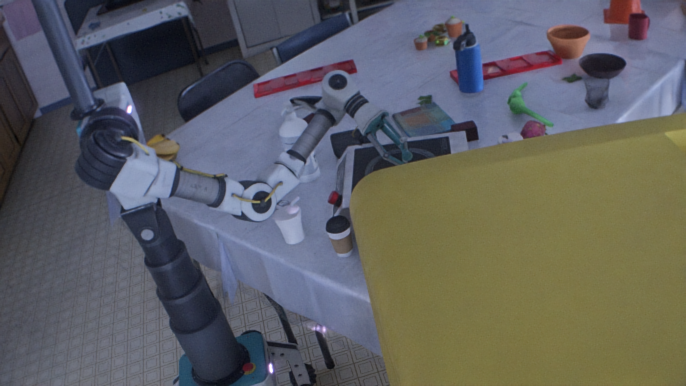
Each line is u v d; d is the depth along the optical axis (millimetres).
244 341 2192
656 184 1005
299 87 2613
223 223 2049
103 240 3425
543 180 1034
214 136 2443
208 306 1907
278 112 2490
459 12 2951
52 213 3722
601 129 1121
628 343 804
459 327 849
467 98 2368
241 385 2073
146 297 3051
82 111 1391
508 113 2265
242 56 4799
